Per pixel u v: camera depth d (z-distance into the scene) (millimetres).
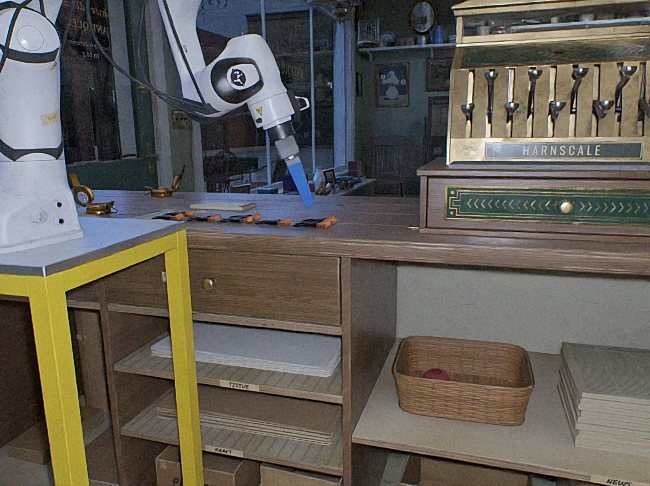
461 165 1027
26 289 777
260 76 1028
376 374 1408
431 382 1201
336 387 1191
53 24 899
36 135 911
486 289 1582
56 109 938
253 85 1013
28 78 859
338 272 1088
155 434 1336
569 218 985
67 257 809
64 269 795
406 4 7223
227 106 1016
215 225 1210
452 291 1614
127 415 1390
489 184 1015
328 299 1107
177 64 1069
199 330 1482
